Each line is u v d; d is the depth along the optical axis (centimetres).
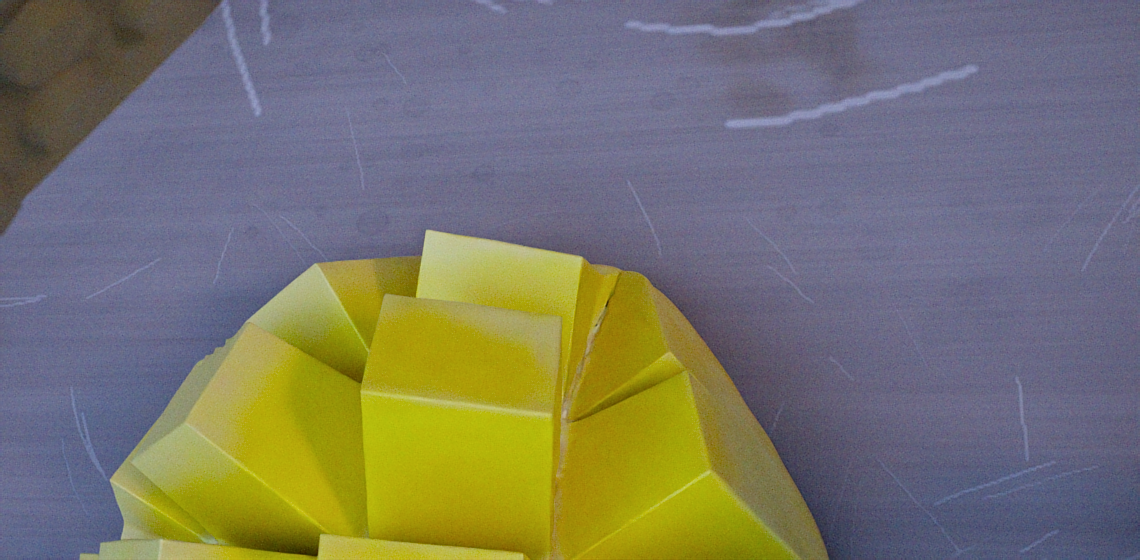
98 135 22.7
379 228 20.7
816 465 17.7
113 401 20.5
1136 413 17.1
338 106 21.8
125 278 21.4
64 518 19.9
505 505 15.1
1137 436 17.0
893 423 17.7
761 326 18.7
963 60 19.6
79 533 19.7
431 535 15.4
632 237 19.7
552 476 14.8
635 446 15.9
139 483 17.2
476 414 14.3
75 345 21.1
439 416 14.4
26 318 21.5
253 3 23.1
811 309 18.6
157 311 21.0
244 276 20.9
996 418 17.4
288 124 21.9
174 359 20.6
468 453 14.6
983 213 18.6
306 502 15.7
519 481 14.8
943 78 19.6
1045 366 17.6
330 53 22.3
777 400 18.2
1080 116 18.9
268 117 22.1
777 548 15.7
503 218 20.3
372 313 17.7
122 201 22.0
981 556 16.8
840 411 17.9
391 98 21.7
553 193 20.3
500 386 14.5
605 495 15.7
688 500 15.1
